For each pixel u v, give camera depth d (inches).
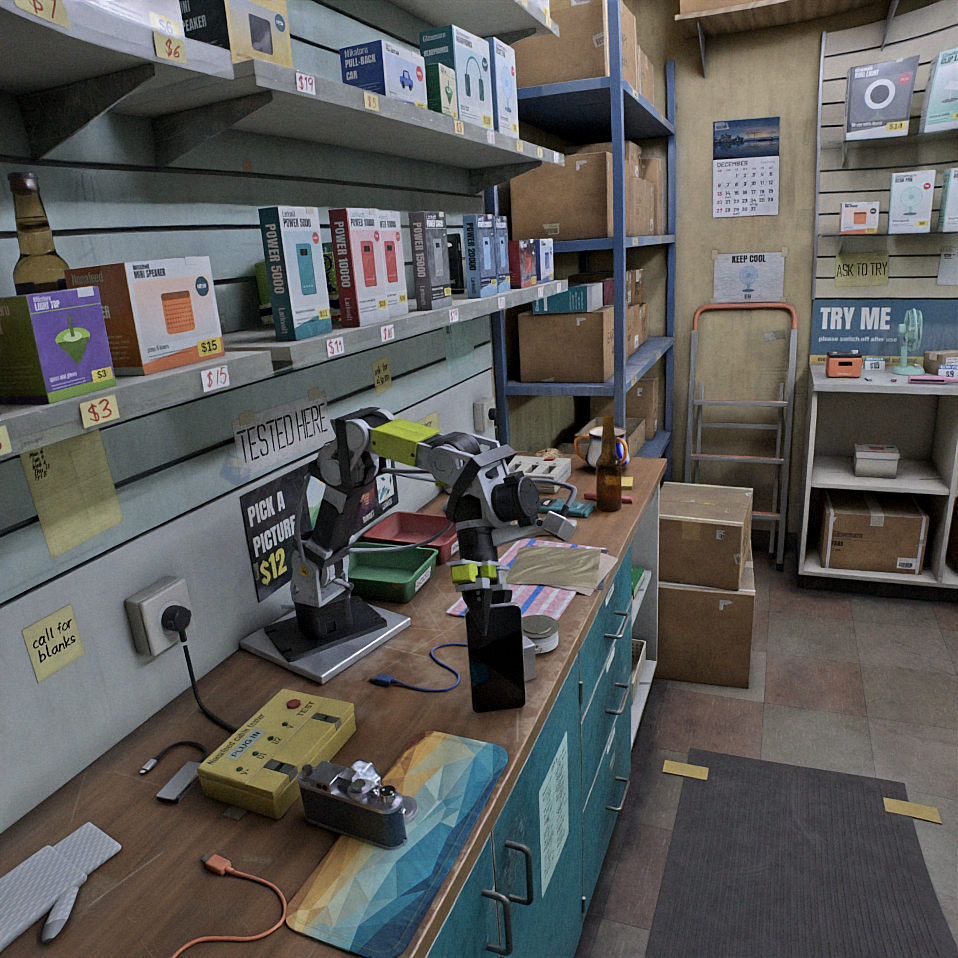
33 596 33.34
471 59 54.82
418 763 35.50
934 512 107.69
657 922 58.41
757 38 104.26
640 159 107.65
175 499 41.38
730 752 78.33
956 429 97.10
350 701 41.10
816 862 62.61
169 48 26.32
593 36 75.88
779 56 103.91
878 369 107.57
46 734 34.18
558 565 55.75
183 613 39.53
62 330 24.10
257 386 47.43
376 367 61.45
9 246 30.81
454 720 38.80
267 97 34.50
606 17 75.62
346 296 41.64
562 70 78.39
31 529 32.86
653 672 87.96
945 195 94.89
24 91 30.28
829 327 112.72
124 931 26.95
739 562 85.01
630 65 86.81
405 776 34.66
